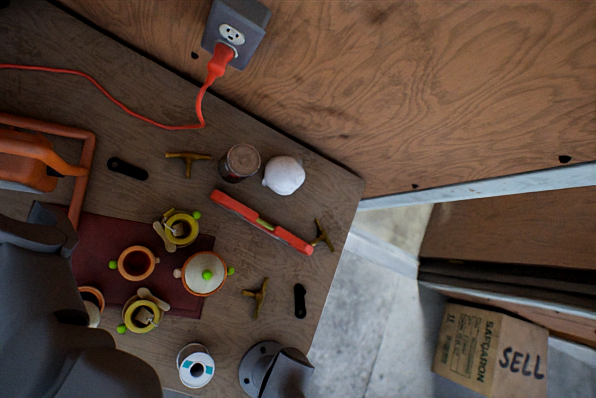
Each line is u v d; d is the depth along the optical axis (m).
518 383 1.701
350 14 0.392
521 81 0.389
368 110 0.557
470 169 0.611
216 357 0.636
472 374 1.734
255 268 0.681
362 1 0.370
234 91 0.664
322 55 0.475
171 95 0.650
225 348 0.644
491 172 0.594
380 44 0.418
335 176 0.775
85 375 0.257
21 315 0.321
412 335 1.938
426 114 0.512
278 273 0.699
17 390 0.276
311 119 0.653
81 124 0.586
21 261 0.366
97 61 0.605
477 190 0.665
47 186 0.459
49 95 0.571
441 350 1.950
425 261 1.982
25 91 0.559
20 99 0.556
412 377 1.911
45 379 0.281
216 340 0.639
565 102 0.395
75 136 0.567
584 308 1.241
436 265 1.898
